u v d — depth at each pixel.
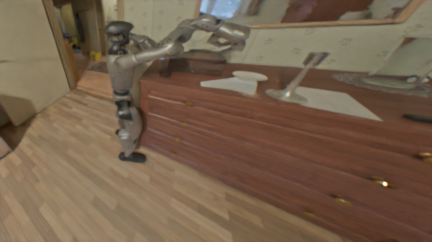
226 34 0.397
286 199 0.613
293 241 0.588
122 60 0.533
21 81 1.398
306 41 0.626
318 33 0.597
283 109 0.459
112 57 0.611
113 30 0.578
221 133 0.633
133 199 0.778
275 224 0.638
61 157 1.068
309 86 0.524
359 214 0.487
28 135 1.321
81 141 1.191
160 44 0.427
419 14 0.464
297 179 0.545
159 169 0.913
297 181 0.549
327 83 0.530
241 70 0.709
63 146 1.162
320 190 0.520
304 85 0.534
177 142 0.816
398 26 0.494
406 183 0.389
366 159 0.408
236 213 0.684
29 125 1.454
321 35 0.595
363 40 0.546
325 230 0.607
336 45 0.587
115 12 4.252
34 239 0.671
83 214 0.740
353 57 0.578
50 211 0.766
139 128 0.762
